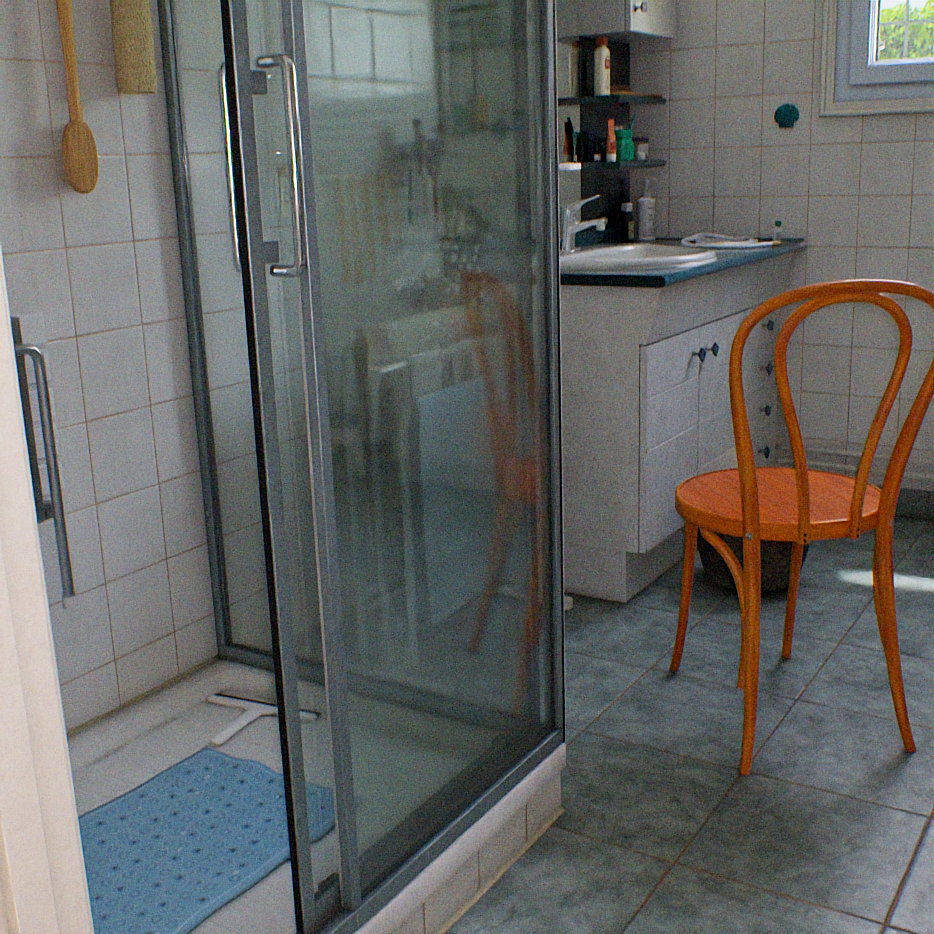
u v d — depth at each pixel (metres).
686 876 1.836
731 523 2.137
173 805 1.875
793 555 2.501
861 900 1.759
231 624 2.422
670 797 2.065
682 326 2.931
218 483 2.344
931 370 2.044
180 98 2.114
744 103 3.562
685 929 1.709
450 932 1.721
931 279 3.393
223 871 1.689
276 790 1.899
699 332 3.052
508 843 1.880
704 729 2.306
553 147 1.740
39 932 0.720
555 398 1.833
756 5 3.473
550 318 1.801
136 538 2.173
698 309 2.988
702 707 2.398
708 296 3.018
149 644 2.231
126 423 2.122
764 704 2.401
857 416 3.604
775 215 3.593
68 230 1.966
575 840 1.945
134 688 2.209
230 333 2.326
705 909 1.753
